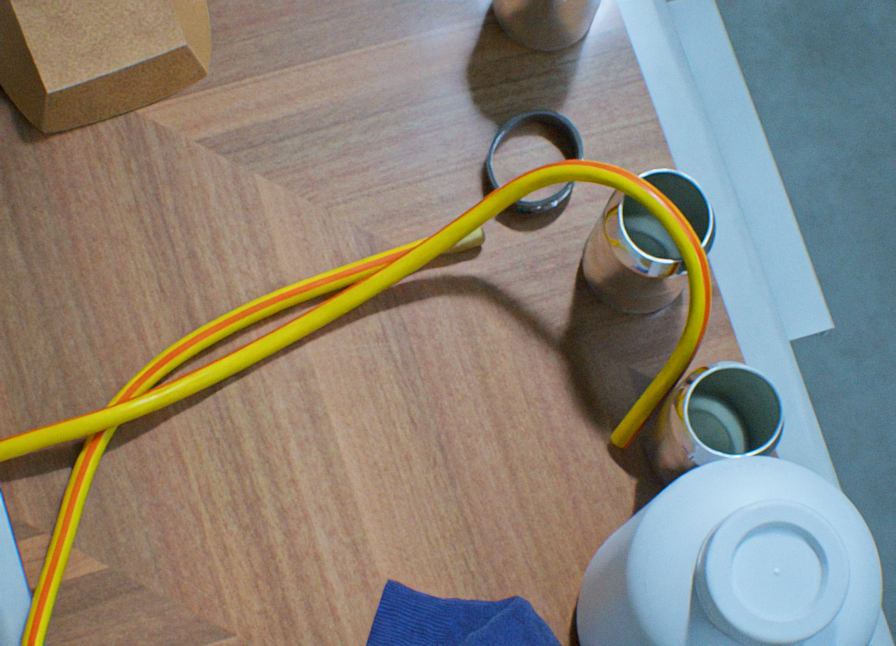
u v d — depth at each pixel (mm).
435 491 1333
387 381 1346
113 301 1344
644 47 1413
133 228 1355
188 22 1360
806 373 2257
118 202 1358
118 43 1340
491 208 1312
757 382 1284
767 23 2343
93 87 1340
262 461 1329
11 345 1332
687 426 1238
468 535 1329
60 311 1340
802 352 2261
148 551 1311
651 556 1126
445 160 1382
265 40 1391
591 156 1390
